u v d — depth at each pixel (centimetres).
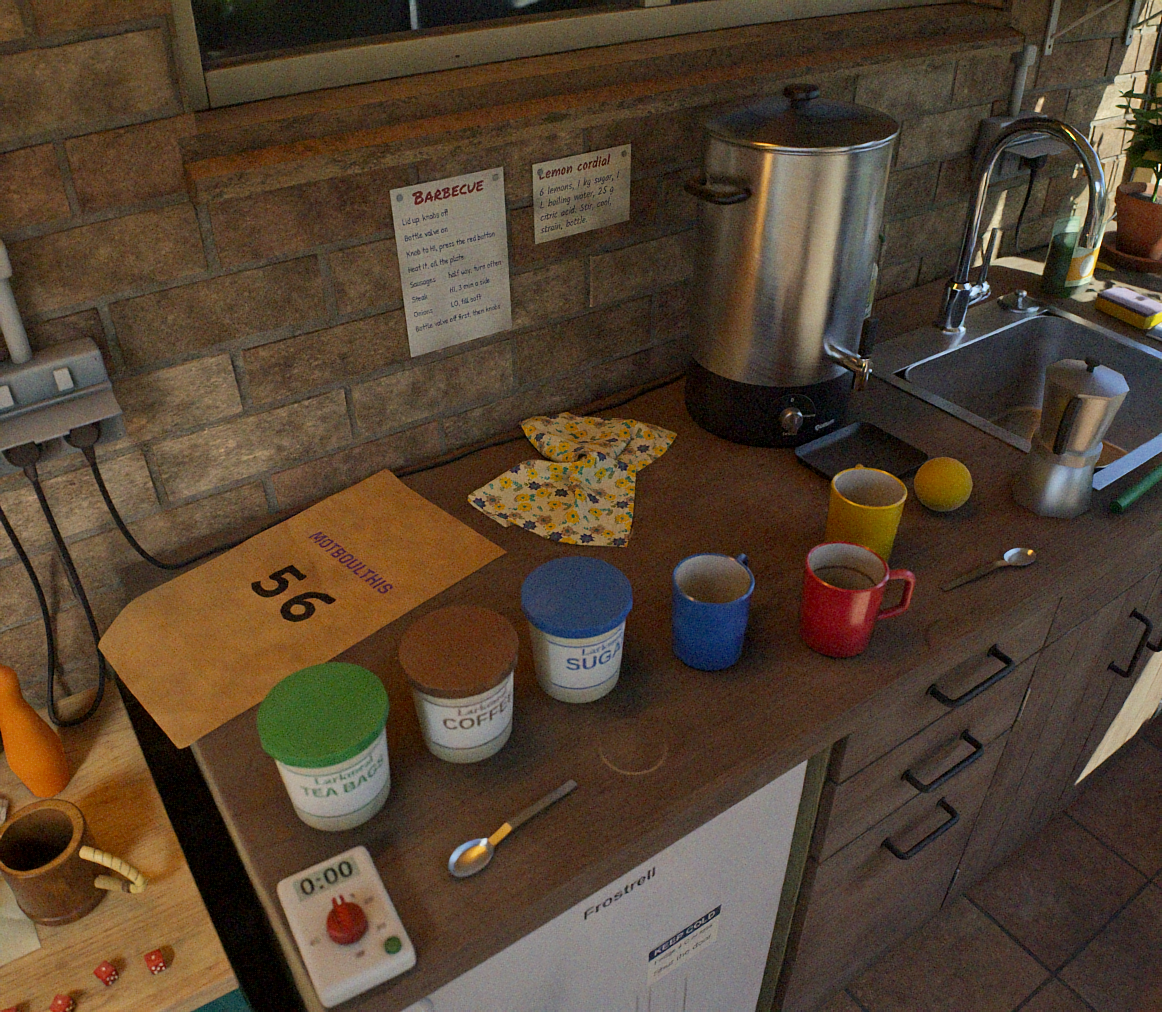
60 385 93.6
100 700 110.2
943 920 168.4
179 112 92.8
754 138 107.9
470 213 115.6
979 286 155.1
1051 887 172.7
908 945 164.8
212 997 86.0
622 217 128.9
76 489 104.9
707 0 131.7
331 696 79.4
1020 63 157.5
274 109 101.5
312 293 109.7
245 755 88.1
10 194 87.2
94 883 90.4
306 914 72.6
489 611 87.5
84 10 82.9
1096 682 146.9
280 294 107.7
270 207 102.2
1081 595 123.0
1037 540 112.2
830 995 147.9
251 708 92.7
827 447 128.7
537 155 117.6
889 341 153.5
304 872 75.6
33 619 109.6
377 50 109.2
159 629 101.5
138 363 102.4
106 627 115.1
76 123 87.5
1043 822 171.9
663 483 122.7
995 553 110.4
